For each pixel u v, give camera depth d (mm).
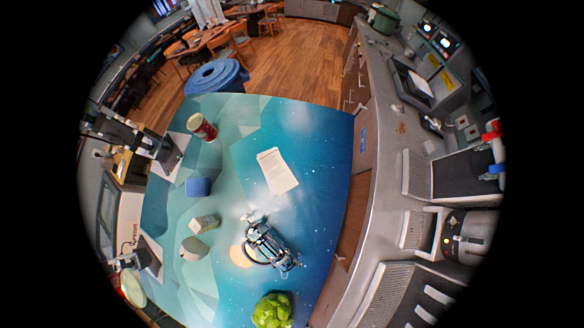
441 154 452
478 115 221
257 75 1726
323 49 1986
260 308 224
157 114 1604
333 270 502
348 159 428
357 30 942
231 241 356
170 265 310
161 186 395
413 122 495
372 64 611
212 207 383
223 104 490
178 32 1533
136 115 1658
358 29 872
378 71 592
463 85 214
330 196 397
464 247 143
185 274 307
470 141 289
